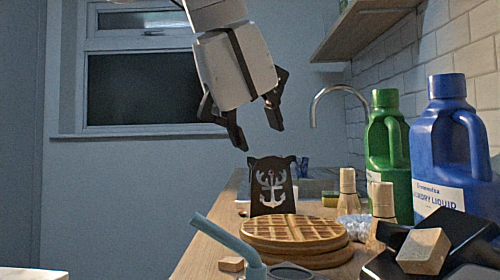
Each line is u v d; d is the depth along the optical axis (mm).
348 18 1164
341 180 777
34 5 2021
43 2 2096
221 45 444
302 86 1988
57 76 2092
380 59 1384
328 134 1953
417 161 615
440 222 274
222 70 451
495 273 240
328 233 545
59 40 2112
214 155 1984
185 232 1955
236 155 1976
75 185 2022
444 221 272
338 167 1859
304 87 1986
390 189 550
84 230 1994
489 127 747
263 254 520
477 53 778
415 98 1091
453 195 527
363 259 533
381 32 1340
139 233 1971
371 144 784
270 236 529
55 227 2006
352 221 649
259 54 471
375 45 1456
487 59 746
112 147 2028
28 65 1953
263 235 541
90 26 2306
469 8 805
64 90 2136
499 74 712
